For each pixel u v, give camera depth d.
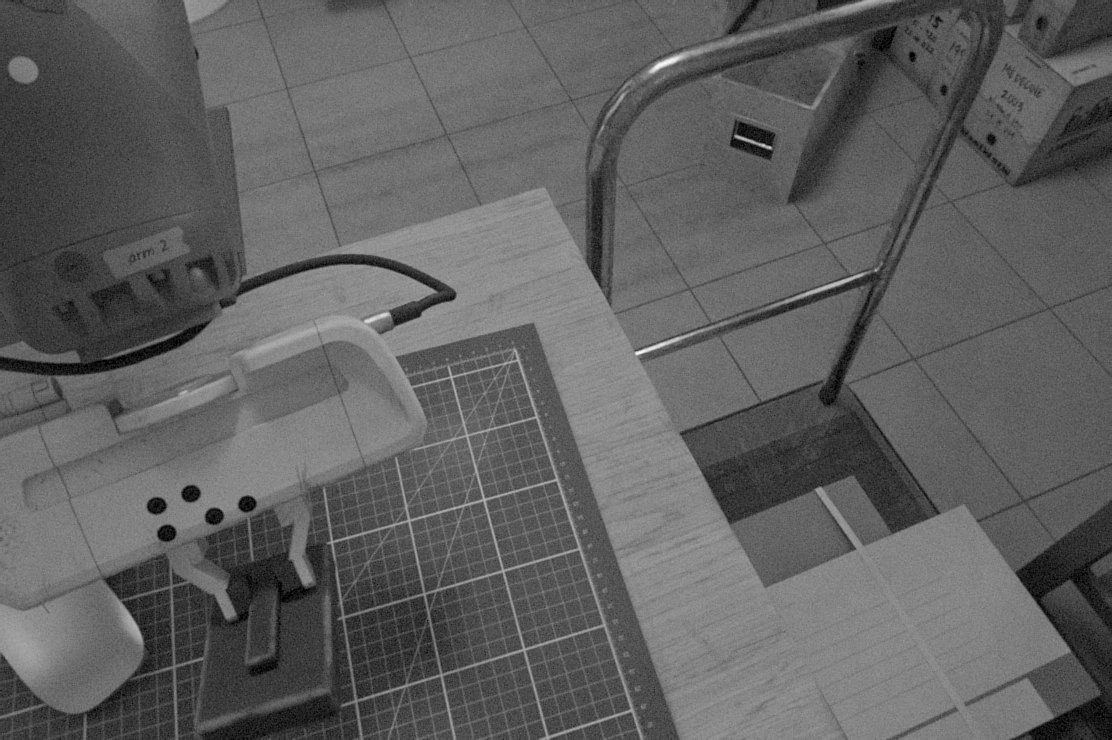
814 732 0.458
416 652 0.483
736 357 1.498
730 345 1.513
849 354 1.119
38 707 0.469
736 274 1.605
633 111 0.630
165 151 0.335
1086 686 0.953
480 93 1.918
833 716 0.463
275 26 2.074
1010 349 1.497
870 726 0.933
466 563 0.512
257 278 0.422
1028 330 1.520
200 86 0.365
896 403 1.439
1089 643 1.093
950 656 0.974
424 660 0.480
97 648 0.467
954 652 0.976
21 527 0.351
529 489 0.539
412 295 0.634
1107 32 1.573
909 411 1.429
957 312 1.546
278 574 0.394
